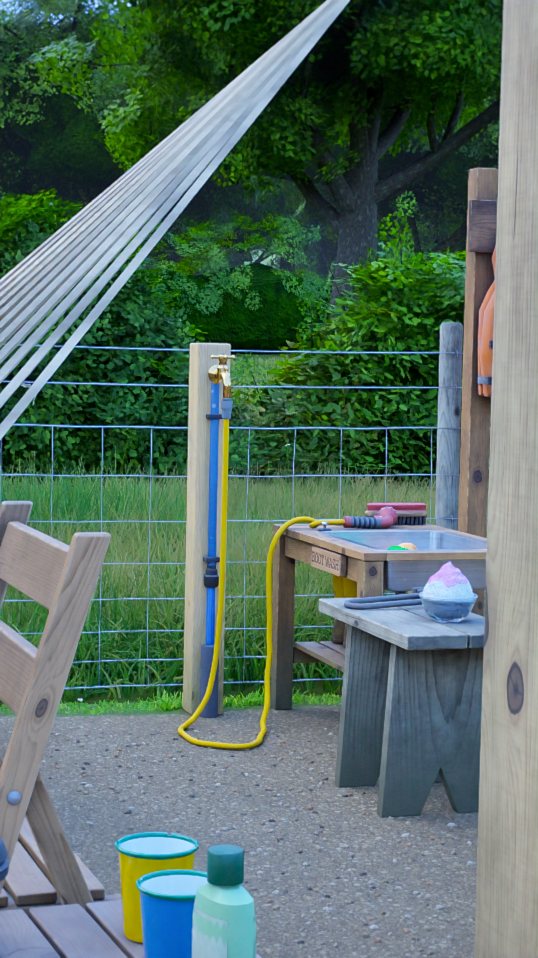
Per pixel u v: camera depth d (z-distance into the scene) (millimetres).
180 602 5954
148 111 26031
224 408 5145
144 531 7498
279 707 5461
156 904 1694
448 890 3641
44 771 4594
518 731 985
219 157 777
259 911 3475
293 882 3672
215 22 22618
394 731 4200
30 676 1996
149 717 5307
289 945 3278
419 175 25765
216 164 773
